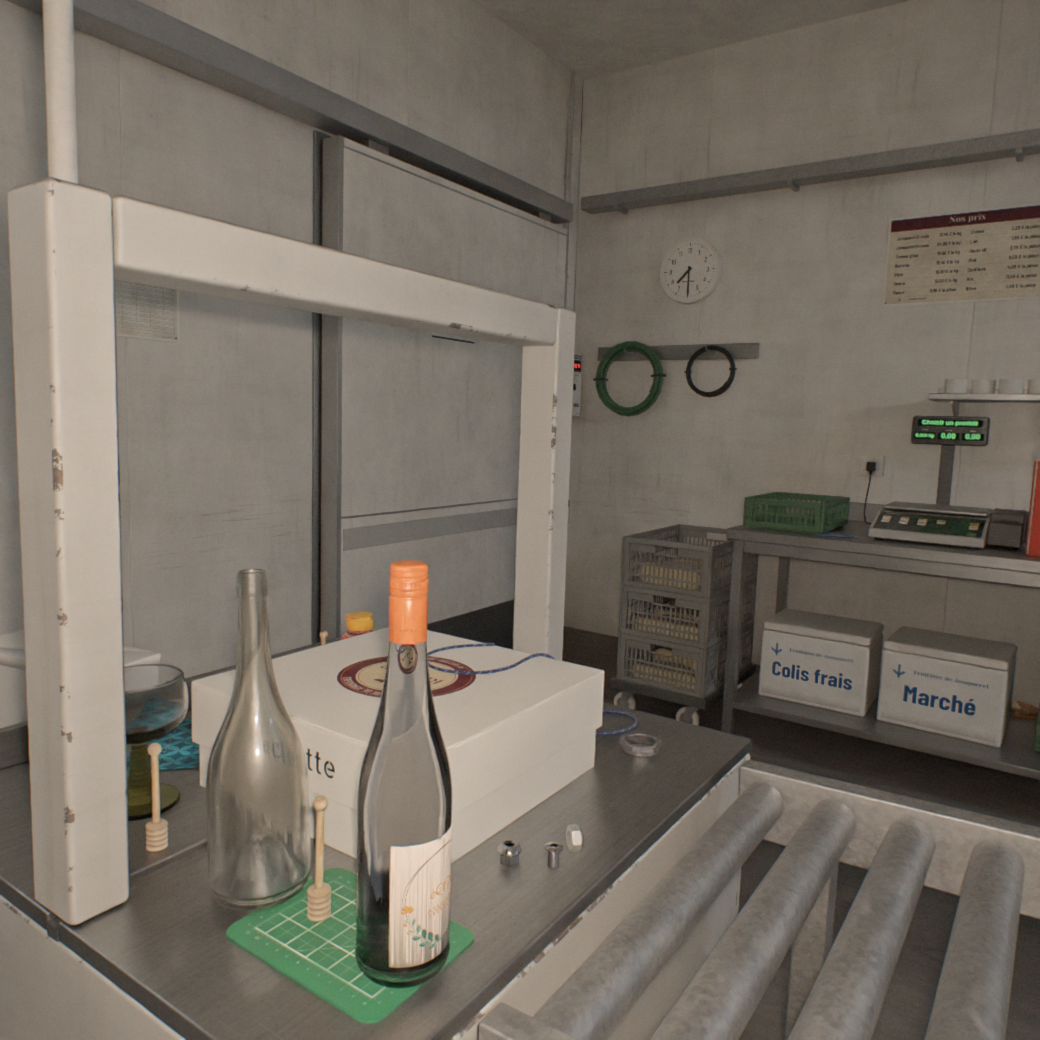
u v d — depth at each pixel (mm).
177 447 2429
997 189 3121
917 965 1921
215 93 2426
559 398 1246
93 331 652
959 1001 613
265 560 2736
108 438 670
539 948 699
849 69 3388
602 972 645
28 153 2020
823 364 3537
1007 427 3162
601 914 796
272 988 624
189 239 714
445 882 632
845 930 709
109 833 702
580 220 4168
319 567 2921
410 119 3112
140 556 2363
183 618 2498
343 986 625
